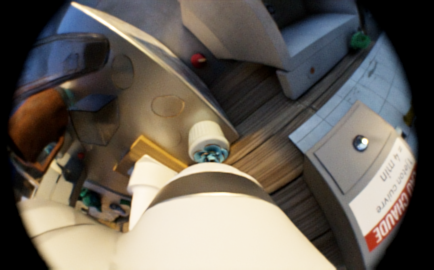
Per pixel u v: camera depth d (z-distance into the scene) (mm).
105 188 386
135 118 212
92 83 127
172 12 463
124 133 227
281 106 317
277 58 194
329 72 213
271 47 177
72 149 196
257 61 294
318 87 237
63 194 126
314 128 206
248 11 120
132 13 359
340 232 54
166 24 528
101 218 899
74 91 114
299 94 260
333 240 78
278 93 349
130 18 385
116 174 319
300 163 208
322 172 78
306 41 165
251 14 123
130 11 337
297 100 281
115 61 123
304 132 222
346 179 55
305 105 255
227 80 705
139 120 218
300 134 228
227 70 823
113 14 285
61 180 138
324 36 126
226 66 883
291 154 233
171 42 648
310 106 242
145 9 375
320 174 80
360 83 113
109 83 145
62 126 105
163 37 601
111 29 79
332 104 183
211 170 52
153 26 509
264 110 361
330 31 107
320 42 143
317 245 96
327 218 101
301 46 172
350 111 69
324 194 87
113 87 153
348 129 67
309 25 178
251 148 327
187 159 335
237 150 360
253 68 560
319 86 235
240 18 157
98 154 243
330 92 200
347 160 60
